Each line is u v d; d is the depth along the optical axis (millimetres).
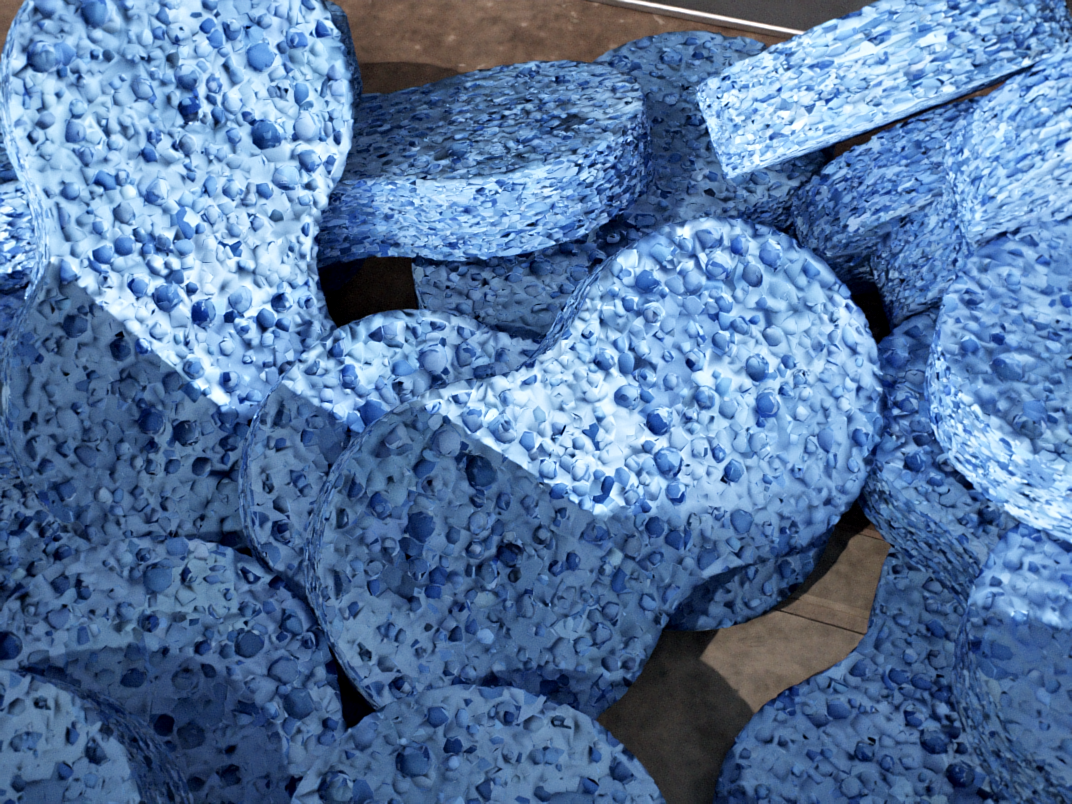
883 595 388
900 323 431
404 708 320
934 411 363
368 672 340
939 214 404
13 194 388
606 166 402
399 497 347
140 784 293
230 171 376
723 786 357
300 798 310
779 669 401
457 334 380
